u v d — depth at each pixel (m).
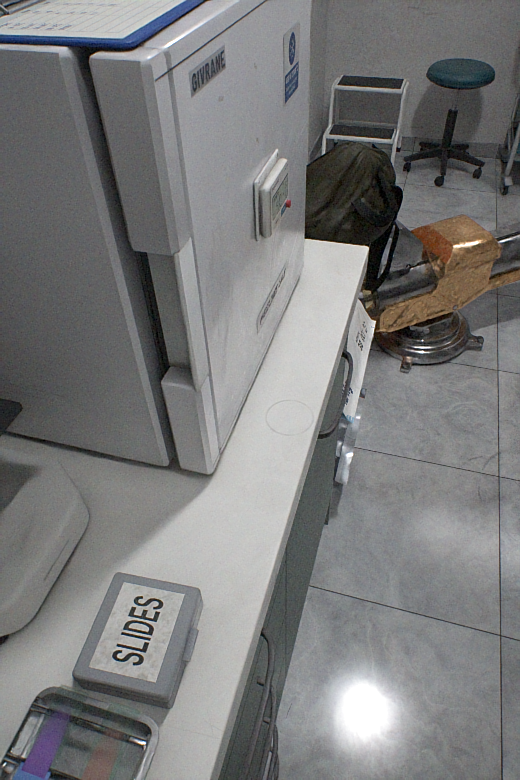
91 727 0.429
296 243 0.813
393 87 3.059
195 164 0.413
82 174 0.386
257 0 0.476
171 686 0.445
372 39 3.130
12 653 0.494
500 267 1.965
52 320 0.502
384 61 3.188
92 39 0.335
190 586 0.502
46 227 0.428
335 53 3.229
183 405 0.535
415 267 1.888
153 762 0.433
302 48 0.647
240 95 0.478
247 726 0.721
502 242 1.947
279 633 0.887
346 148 0.980
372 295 1.882
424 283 1.893
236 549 0.562
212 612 0.516
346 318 0.830
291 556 0.854
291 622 1.052
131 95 0.337
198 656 0.489
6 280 0.482
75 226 0.420
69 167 0.385
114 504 0.604
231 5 0.428
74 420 0.607
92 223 0.413
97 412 0.584
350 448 1.576
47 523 0.524
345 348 1.104
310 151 3.297
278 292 0.756
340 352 0.811
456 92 2.960
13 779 0.405
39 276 0.468
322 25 3.037
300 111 0.693
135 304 0.476
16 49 0.340
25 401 0.608
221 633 0.502
